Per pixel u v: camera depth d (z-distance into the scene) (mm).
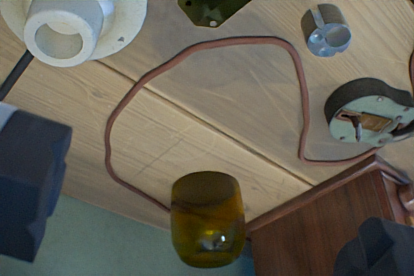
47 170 54
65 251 429
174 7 268
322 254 437
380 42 300
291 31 290
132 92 325
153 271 505
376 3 270
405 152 426
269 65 316
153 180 443
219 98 343
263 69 319
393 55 311
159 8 268
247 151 409
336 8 268
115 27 260
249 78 326
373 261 73
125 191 459
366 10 275
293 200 489
